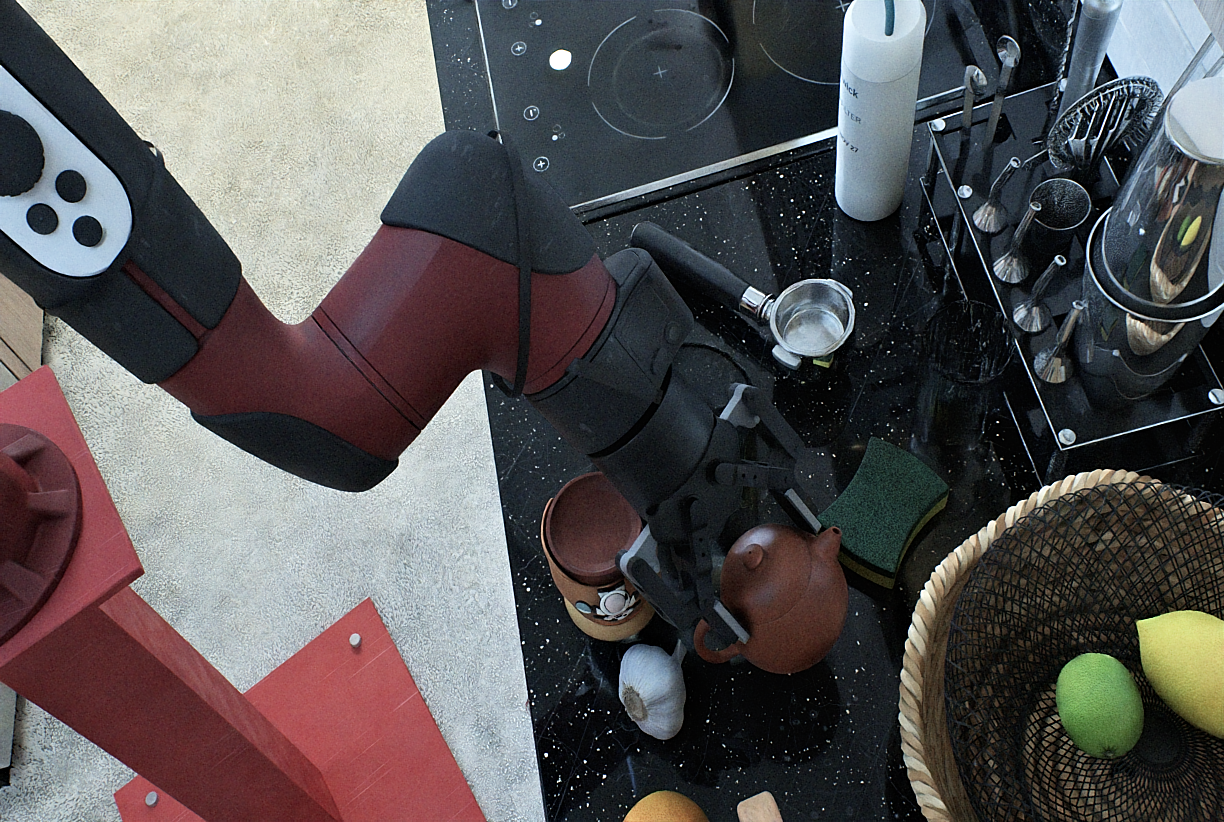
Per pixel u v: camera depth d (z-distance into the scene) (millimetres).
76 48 2707
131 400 2256
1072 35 1046
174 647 1380
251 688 1945
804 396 1007
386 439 655
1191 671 740
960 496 946
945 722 837
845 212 1082
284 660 1972
